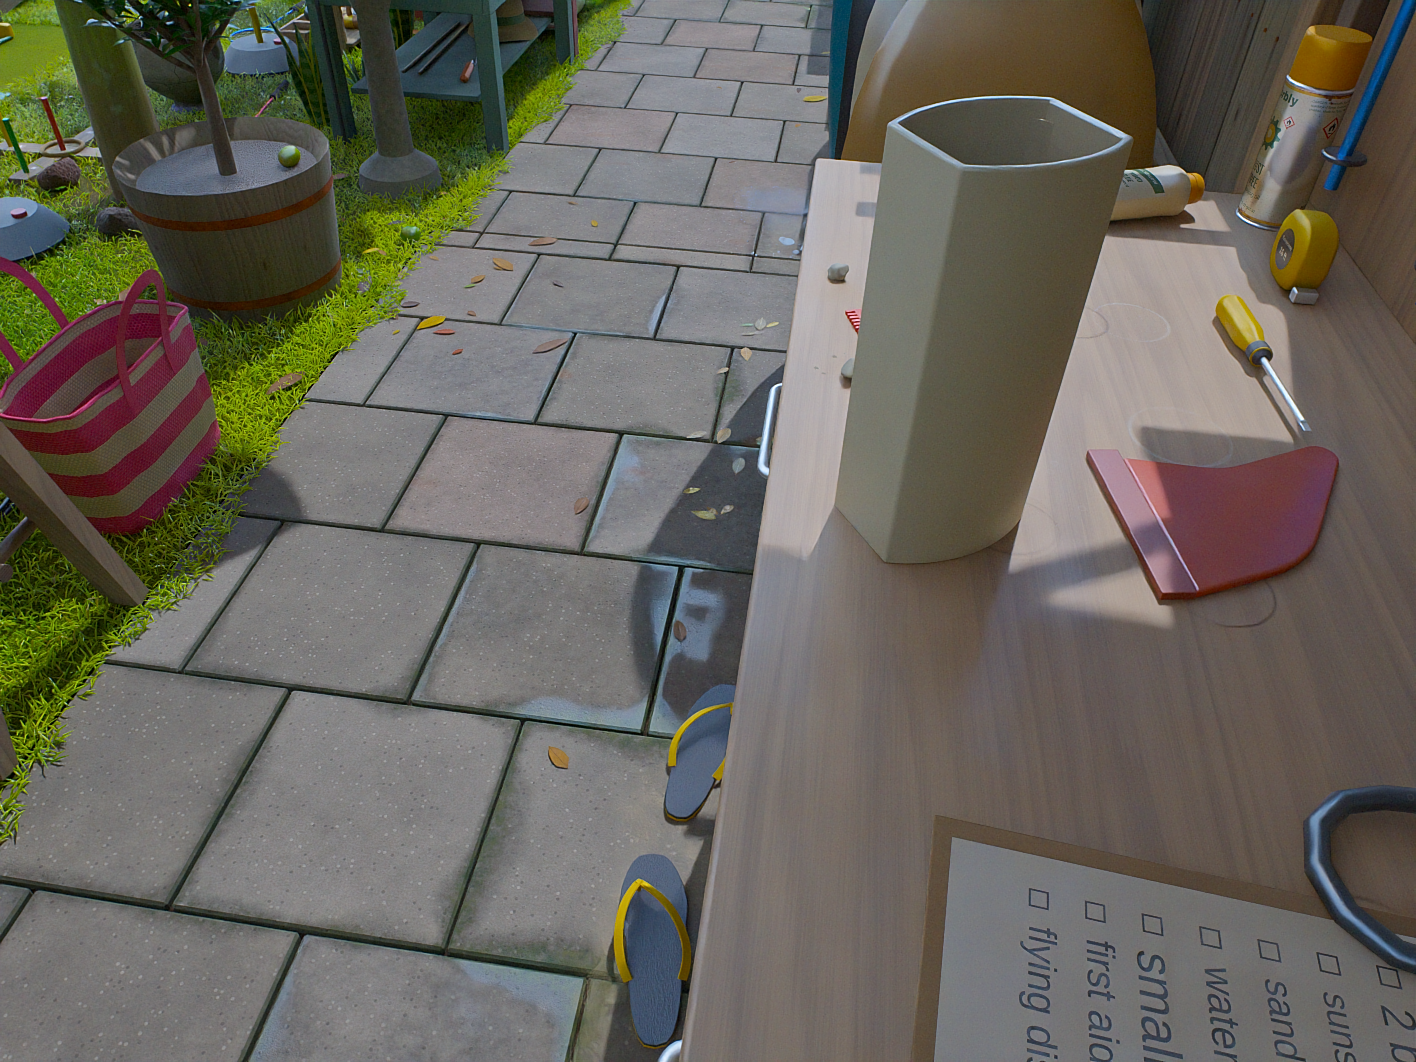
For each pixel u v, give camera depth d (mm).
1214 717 613
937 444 639
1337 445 828
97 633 1780
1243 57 1533
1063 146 606
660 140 3559
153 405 1935
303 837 1492
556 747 1626
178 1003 1307
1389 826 558
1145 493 761
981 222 542
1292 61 1165
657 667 1761
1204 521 738
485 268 2820
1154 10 2019
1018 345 602
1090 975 487
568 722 1667
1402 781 581
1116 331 955
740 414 2328
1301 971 491
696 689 1722
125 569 1765
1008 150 626
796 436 816
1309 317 987
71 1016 1290
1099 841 548
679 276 2814
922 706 614
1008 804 564
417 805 1539
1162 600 687
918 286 584
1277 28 1422
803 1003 479
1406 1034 469
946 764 583
